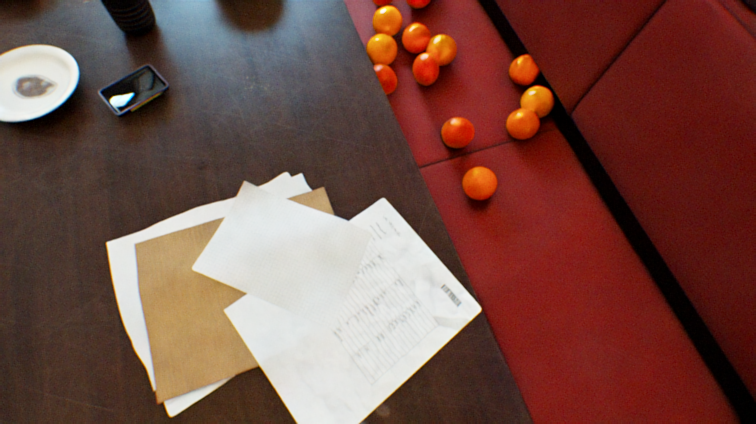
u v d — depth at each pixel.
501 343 0.830
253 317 0.543
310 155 0.656
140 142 0.646
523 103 1.031
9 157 0.621
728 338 0.742
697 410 0.800
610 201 0.992
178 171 0.630
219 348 0.525
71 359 0.514
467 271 0.888
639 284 0.899
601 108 0.866
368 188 0.639
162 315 0.534
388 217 0.620
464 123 0.947
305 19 0.778
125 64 0.707
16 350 0.514
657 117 0.749
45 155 0.627
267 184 0.626
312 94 0.706
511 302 0.864
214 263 0.560
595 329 0.852
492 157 1.010
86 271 0.559
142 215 0.597
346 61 0.742
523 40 1.051
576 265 0.907
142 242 0.576
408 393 0.522
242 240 0.579
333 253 0.582
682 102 0.698
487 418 0.516
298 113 0.688
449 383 0.530
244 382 0.516
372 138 0.677
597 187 1.020
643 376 0.820
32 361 0.510
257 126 0.673
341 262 0.579
